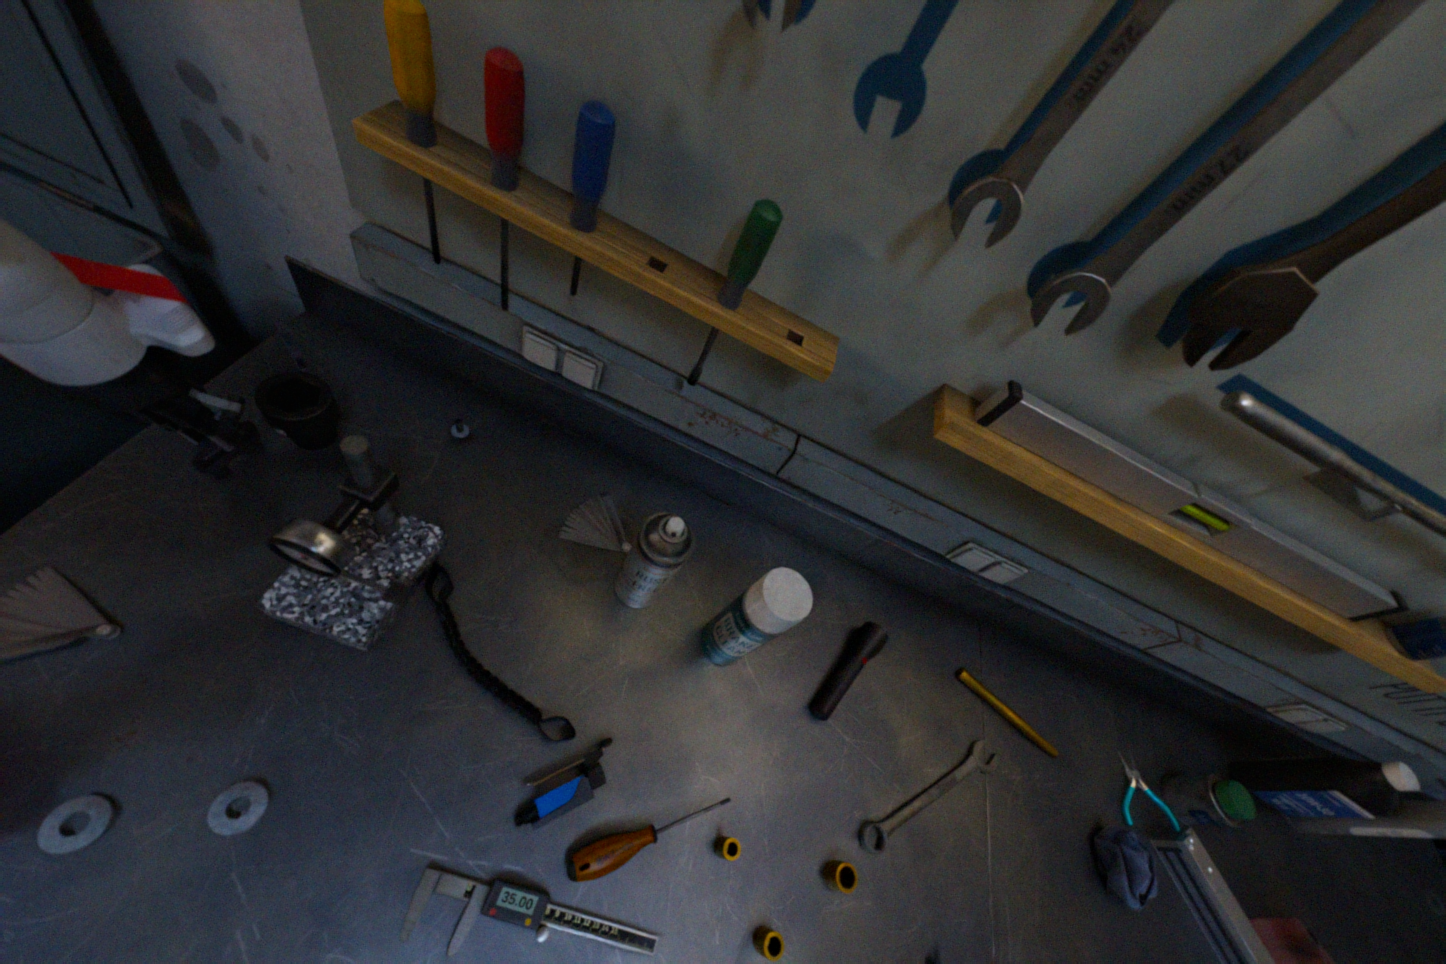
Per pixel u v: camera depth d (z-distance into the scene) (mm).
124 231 644
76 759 440
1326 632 621
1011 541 778
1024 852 723
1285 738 963
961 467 664
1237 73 331
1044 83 358
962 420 545
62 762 436
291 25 478
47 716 446
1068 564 799
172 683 485
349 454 447
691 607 719
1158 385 509
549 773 561
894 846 660
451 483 680
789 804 637
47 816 415
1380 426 484
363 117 453
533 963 482
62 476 654
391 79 470
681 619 705
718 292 510
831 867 605
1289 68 324
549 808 523
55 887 403
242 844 451
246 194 647
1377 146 340
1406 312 408
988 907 666
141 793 444
